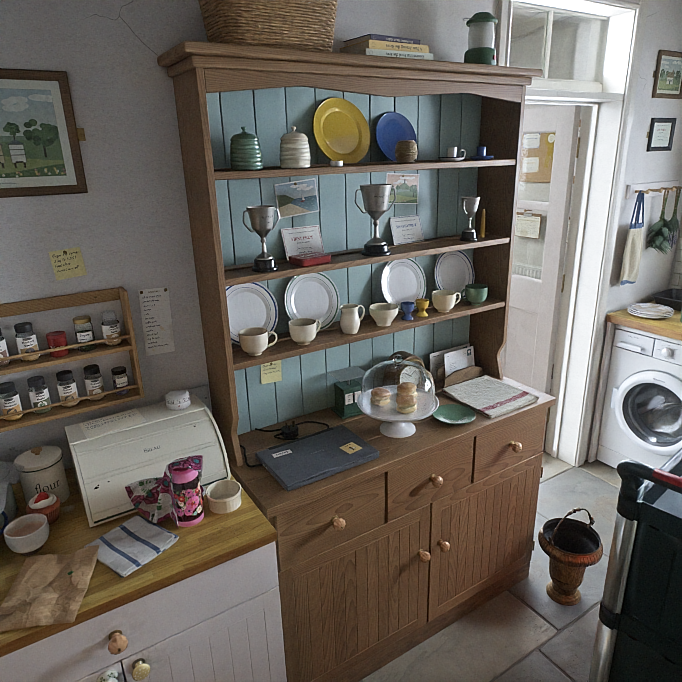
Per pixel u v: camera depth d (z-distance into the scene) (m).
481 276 2.197
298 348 1.669
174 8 1.411
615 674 1.513
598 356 2.924
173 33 1.426
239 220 1.635
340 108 1.706
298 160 1.508
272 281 1.750
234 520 1.329
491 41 1.790
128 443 1.392
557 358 3.081
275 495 1.506
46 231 1.389
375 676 1.915
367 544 1.719
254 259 1.570
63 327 1.472
